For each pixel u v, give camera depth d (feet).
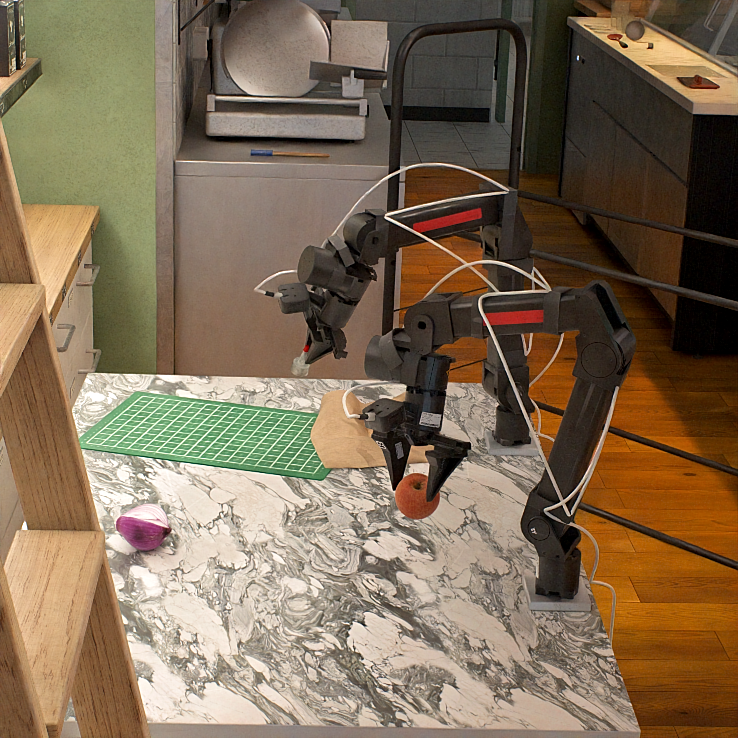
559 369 18.172
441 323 7.265
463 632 7.170
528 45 45.289
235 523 8.191
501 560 7.889
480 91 33.036
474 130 32.297
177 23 13.642
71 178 13.524
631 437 14.265
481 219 8.711
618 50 21.740
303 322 14.262
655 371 18.225
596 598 12.778
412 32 13.239
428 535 8.136
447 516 8.369
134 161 13.504
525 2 46.753
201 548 7.897
